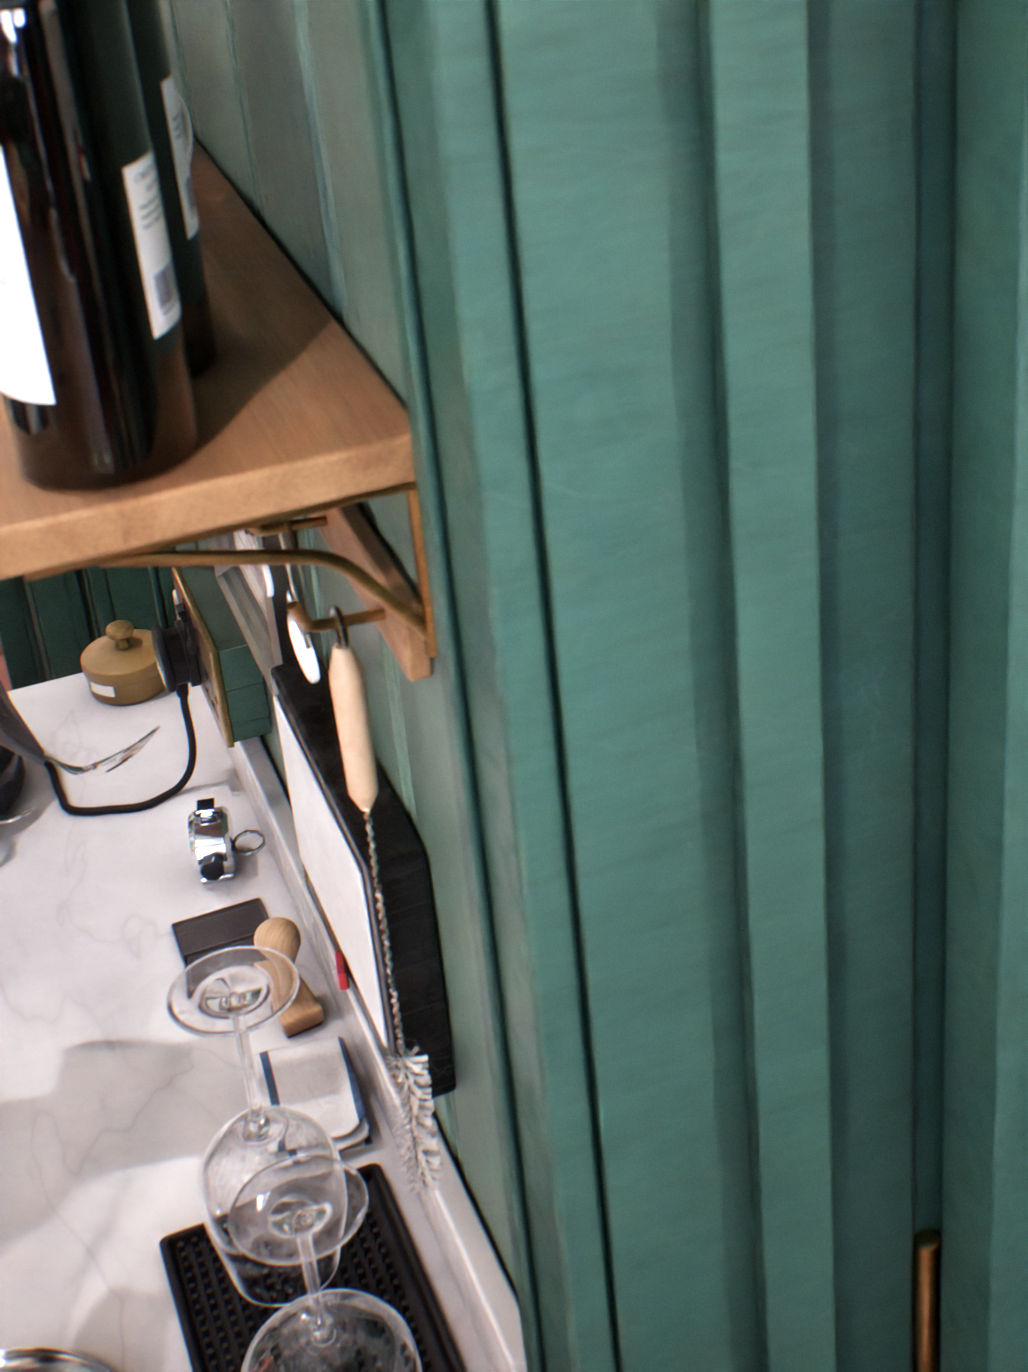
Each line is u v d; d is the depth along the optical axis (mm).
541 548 724
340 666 948
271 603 1240
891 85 696
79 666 3133
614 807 776
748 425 714
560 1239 868
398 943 1073
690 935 819
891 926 864
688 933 818
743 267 687
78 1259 1227
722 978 836
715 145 665
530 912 786
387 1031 1114
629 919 802
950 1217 931
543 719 751
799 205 686
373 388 879
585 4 639
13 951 1486
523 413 695
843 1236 935
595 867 784
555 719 754
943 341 754
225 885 1541
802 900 820
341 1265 1197
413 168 681
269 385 888
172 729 1736
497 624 726
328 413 859
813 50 678
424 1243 1223
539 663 740
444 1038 1113
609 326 689
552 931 794
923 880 866
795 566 749
